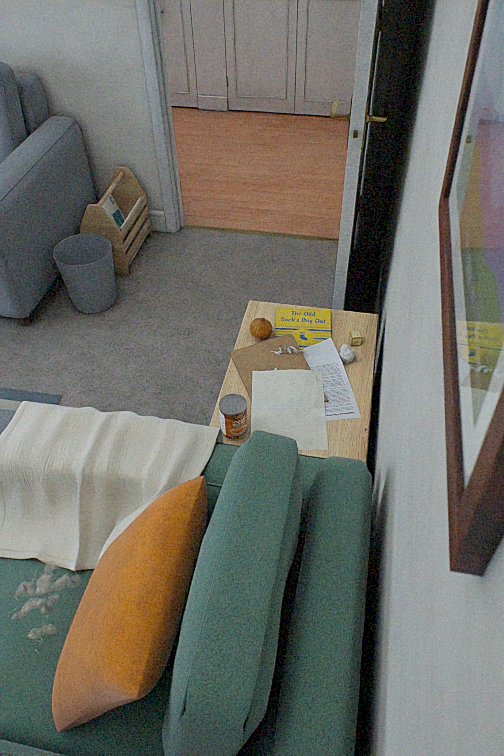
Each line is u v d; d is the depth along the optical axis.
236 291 2.870
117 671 0.929
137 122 2.846
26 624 1.319
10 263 2.423
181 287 2.898
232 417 1.590
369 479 1.196
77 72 2.732
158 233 3.230
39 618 1.329
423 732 0.552
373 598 1.197
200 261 3.045
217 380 2.462
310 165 3.742
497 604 0.378
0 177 2.403
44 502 1.457
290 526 1.040
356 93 1.676
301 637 0.967
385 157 2.742
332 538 1.082
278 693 0.974
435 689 0.525
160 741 1.173
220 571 0.935
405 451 0.972
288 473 1.075
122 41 2.600
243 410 1.589
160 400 2.390
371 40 1.576
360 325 1.987
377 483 1.468
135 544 1.100
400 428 1.095
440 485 0.625
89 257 2.801
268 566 0.951
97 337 2.655
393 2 2.300
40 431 1.468
